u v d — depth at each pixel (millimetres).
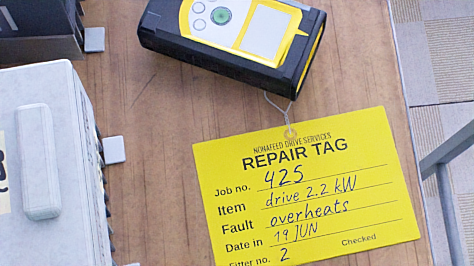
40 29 555
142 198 571
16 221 450
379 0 615
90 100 595
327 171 573
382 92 592
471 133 1062
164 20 577
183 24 576
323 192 568
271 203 566
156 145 583
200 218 565
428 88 1455
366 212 563
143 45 593
